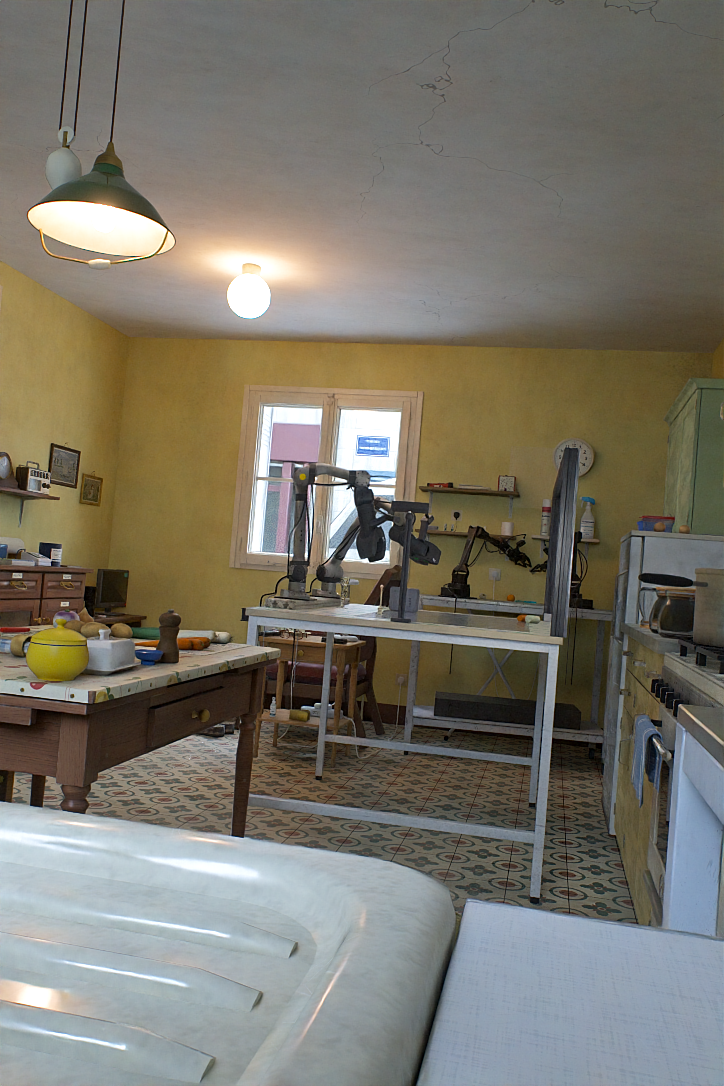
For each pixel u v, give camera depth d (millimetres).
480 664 5908
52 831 370
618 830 3232
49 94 3128
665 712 2086
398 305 5233
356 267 4641
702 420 4097
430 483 5968
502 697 5870
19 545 5182
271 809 3664
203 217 4135
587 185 3485
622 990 291
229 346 6366
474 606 4986
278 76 2891
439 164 3412
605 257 4217
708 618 2004
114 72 2949
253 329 6037
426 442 6044
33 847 368
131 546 6459
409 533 2963
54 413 5657
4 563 4601
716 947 334
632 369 5784
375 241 4256
